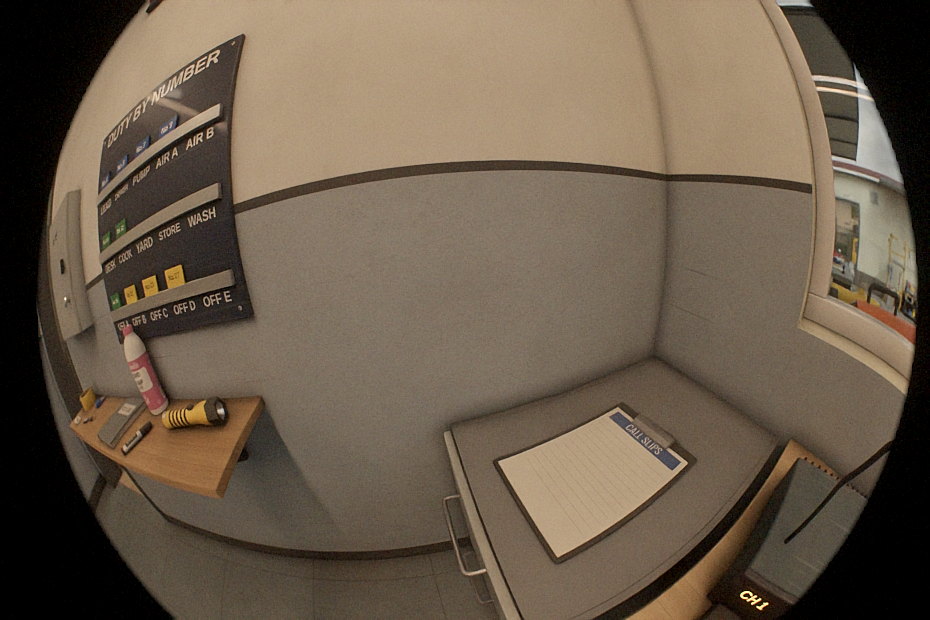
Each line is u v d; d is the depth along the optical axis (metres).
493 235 0.479
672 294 0.615
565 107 0.445
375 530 0.628
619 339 0.642
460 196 0.445
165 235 0.275
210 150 0.274
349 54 0.317
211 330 0.368
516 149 0.447
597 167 0.497
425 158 0.412
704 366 0.522
